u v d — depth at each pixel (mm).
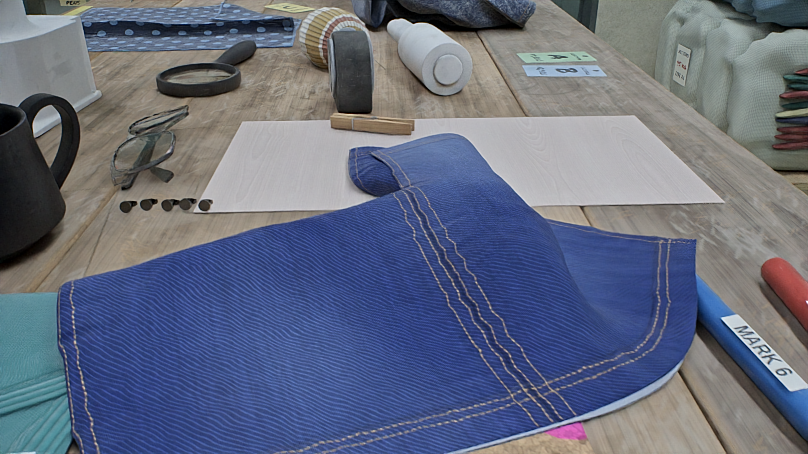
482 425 263
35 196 385
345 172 500
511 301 306
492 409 270
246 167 510
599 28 3008
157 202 456
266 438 256
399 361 296
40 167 394
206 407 270
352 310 325
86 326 298
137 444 254
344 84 604
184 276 322
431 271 340
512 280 312
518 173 497
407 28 734
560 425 265
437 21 1005
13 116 406
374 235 362
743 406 282
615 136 565
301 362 294
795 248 399
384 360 297
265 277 333
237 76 695
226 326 310
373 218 371
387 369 292
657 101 653
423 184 405
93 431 261
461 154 459
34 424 267
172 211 447
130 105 652
